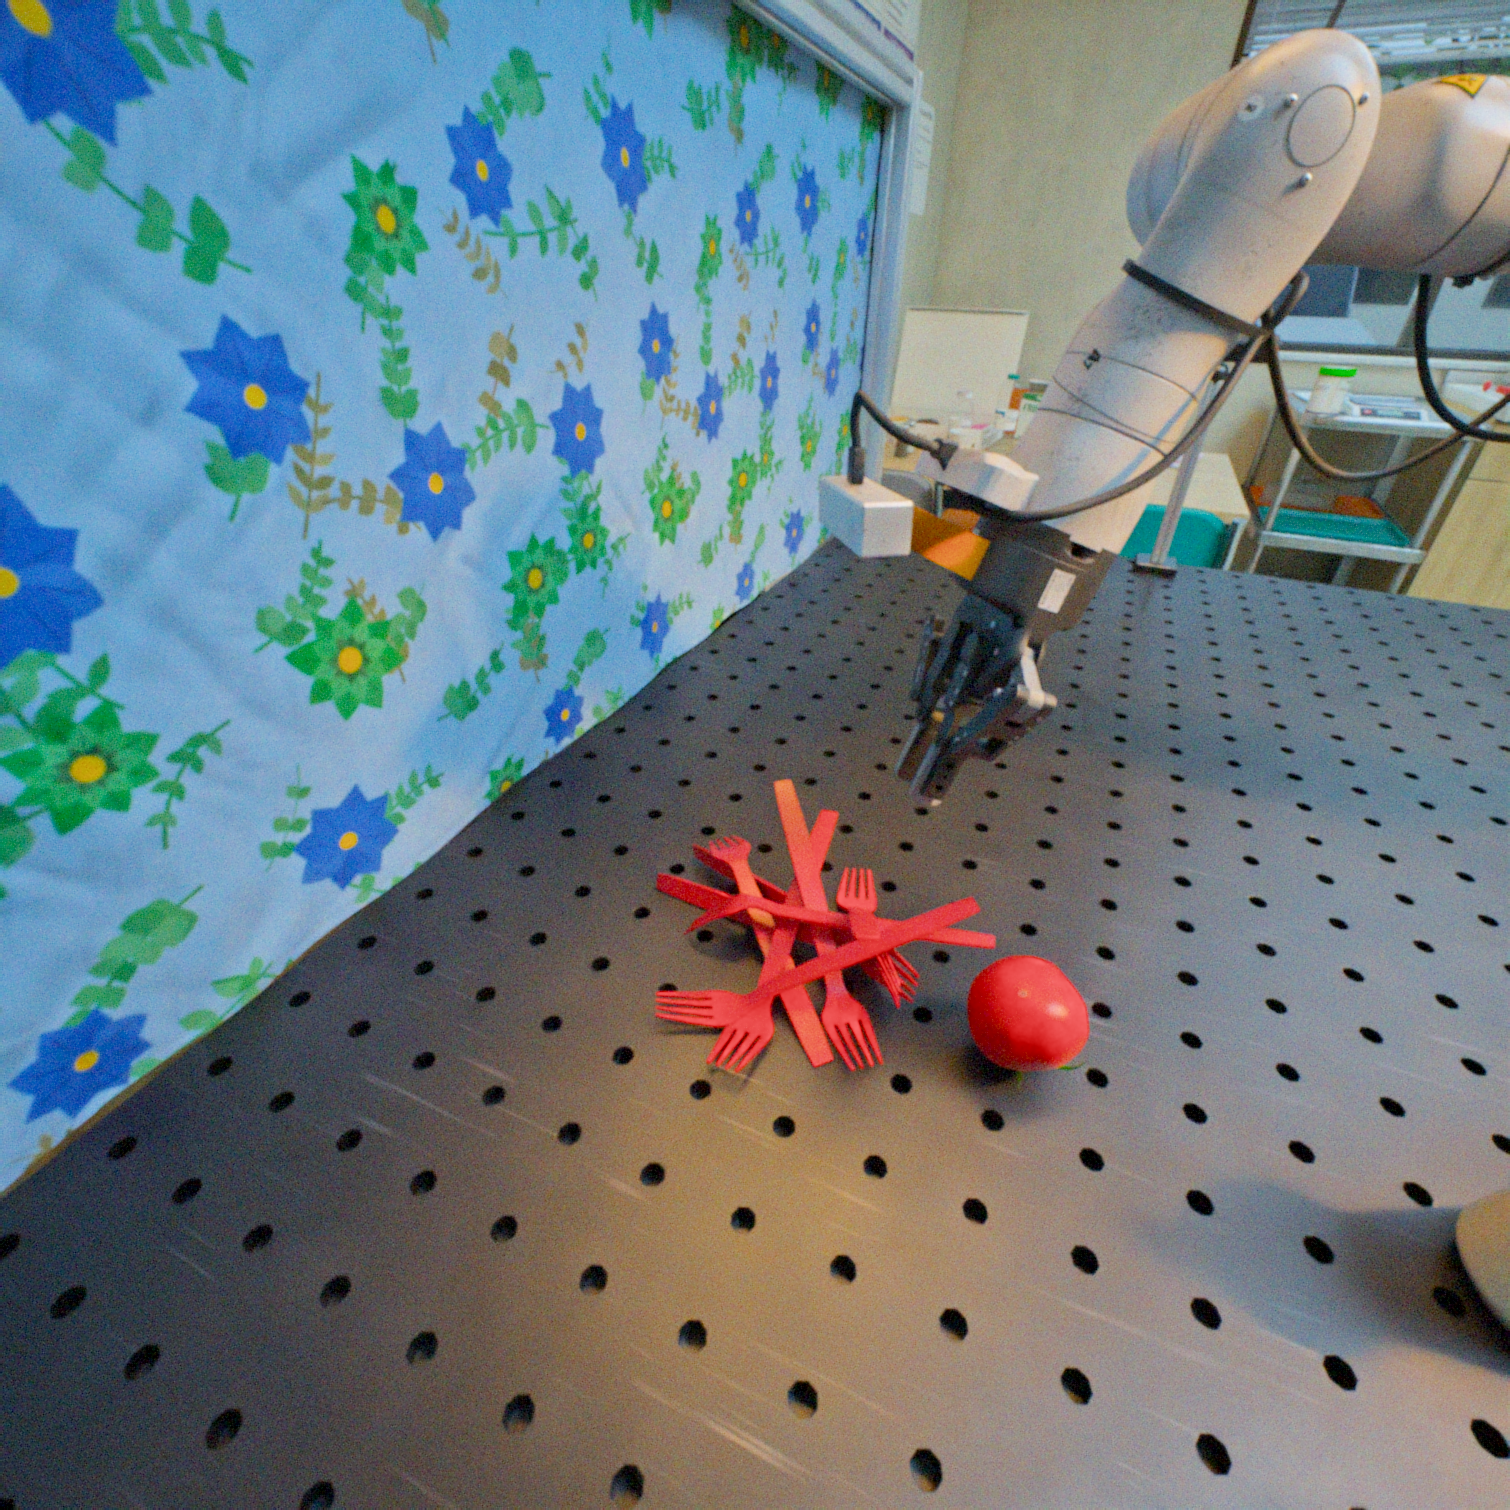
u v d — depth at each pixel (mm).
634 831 591
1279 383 378
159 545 350
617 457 657
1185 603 1040
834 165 925
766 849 585
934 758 438
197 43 316
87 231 299
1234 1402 296
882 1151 378
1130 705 784
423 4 402
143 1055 402
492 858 560
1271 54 284
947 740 425
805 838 503
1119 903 533
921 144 2344
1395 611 1030
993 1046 390
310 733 445
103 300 309
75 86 286
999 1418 290
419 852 549
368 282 412
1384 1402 297
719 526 880
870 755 692
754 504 949
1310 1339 314
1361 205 333
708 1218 350
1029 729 389
